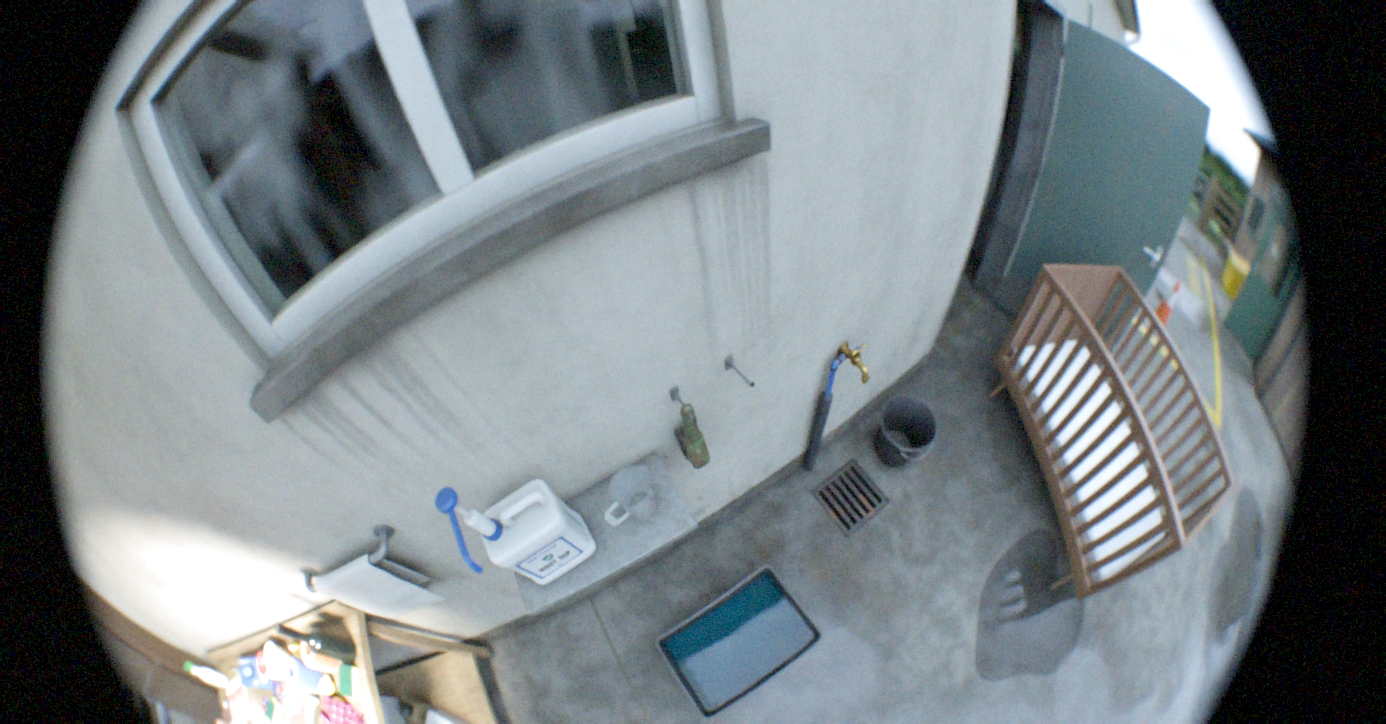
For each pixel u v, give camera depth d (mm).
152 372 210
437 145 414
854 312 1155
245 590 525
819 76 574
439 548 858
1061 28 795
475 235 458
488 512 750
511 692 1284
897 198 911
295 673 524
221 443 364
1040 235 1636
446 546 867
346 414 516
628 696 1256
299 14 627
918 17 551
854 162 752
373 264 454
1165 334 802
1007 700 821
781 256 827
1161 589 631
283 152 1792
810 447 1640
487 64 2415
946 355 2043
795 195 734
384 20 267
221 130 913
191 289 238
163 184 145
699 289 768
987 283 2223
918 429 1682
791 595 1351
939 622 1184
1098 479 1025
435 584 954
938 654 1095
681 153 519
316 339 401
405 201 2750
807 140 658
